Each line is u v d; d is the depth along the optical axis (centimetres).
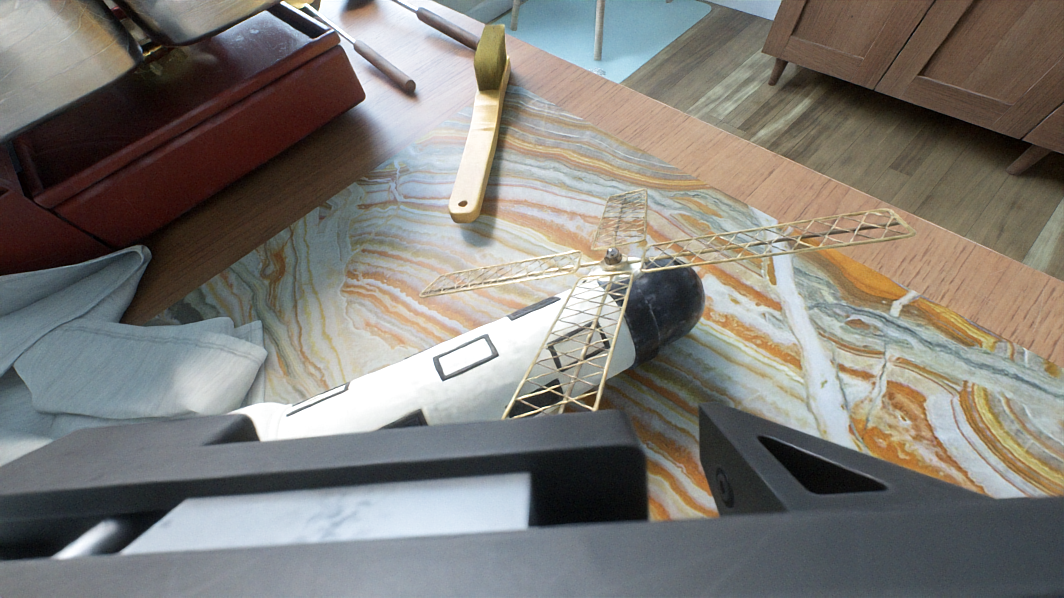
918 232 24.9
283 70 31.5
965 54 102.3
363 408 16.5
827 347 21.9
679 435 20.6
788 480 6.5
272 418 16.7
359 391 17.2
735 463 7.7
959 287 22.8
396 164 33.8
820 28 120.4
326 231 30.9
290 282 28.8
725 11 172.0
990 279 22.9
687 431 20.6
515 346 17.8
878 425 19.7
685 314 19.5
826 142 128.6
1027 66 96.3
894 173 119.3
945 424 19.4
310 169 35.2
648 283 19.4
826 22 118.4
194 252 31.8
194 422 5.9
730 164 29.5
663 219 27.5
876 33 112.0
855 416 20.0
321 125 36.1
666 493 19.4
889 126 128.6
